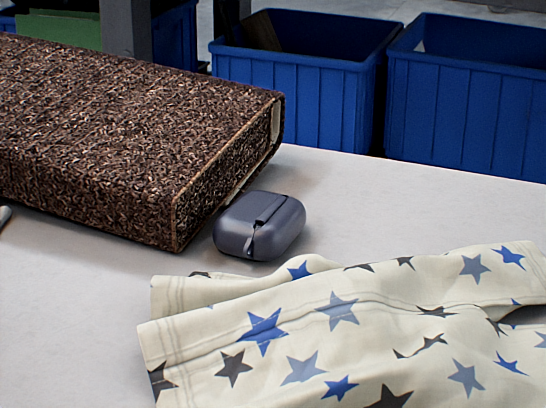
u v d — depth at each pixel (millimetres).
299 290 437
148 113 609
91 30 2072
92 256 541
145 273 524
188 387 416
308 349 414
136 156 559
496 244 521
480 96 1930
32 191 569
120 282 515
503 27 2195
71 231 570
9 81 642
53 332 468
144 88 638
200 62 2680
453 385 389
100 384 429
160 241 540
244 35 2200
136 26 1939
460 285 480
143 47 1989
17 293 502
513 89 1892
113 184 534
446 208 605
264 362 413
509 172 1983
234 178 605
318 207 604
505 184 641
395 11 4547
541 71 1838
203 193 563
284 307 431
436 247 556
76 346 457
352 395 384
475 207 607
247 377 411
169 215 525
